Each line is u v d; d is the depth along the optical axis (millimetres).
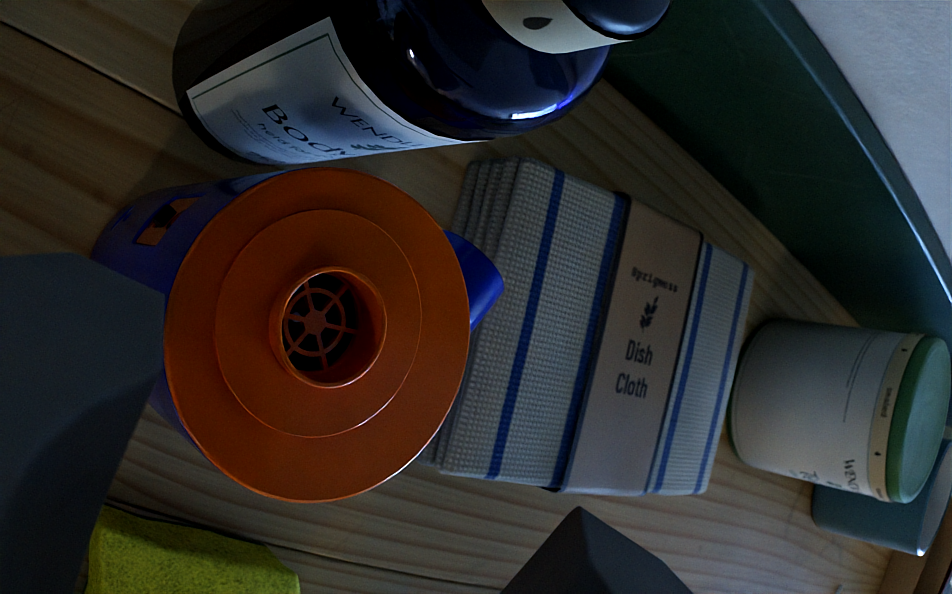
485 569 287
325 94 137
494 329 237
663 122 319
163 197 164
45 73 173
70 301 58
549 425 255
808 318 433
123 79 189
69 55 178
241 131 178
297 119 154
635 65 281
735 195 363
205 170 208
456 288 146
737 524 404
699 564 384
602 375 267
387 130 140
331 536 243
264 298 121
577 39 112
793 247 397
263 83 150
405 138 142
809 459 345
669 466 300
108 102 187
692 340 301
